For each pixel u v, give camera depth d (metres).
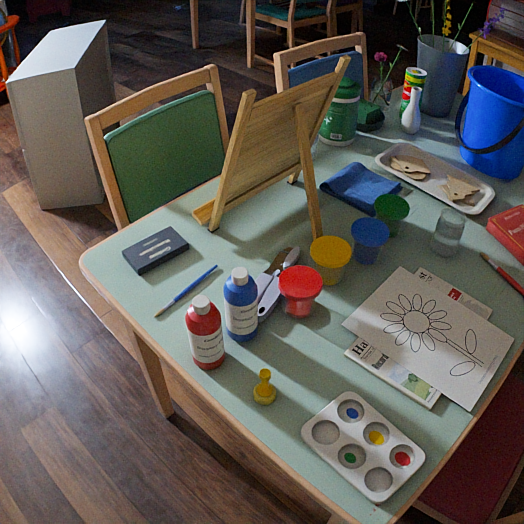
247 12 3.174
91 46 2.107
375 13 4.906
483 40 2.309
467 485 0.920
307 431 0.739
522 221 1.086
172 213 1.131
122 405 1.566
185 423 1.530
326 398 0.798
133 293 0.956
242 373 0.832
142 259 0.997
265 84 3.298
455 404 0.780
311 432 0.748
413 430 0.749
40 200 2.257
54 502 1.278
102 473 1.378
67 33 2.188
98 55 2.268
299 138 0.908
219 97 1.395
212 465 1.426
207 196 1.177
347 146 1.349
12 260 2.047
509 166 1.233
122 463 1.411
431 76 1.402
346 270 1.008
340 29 4.330
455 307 0.925
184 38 4.083
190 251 1.042
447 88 1.416
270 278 0.962
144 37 4.170
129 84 3.351
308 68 1.510
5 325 1.781
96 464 1.399
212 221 1.053
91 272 0.995
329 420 0.754
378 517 0.641
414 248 1.057
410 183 1.225
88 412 1.536
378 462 0.697
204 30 4.247
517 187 1.246
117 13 4.974
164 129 1.297
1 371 1.622
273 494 1.358
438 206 1.166
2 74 3.056
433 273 1.004
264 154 0.983
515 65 2.270
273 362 0.849
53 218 2.256
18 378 1.609
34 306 1.860
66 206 2.313
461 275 1.000
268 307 0.910
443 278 0.994
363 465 0.694
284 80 1.462
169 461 1.428
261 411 0.780
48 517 1.235
